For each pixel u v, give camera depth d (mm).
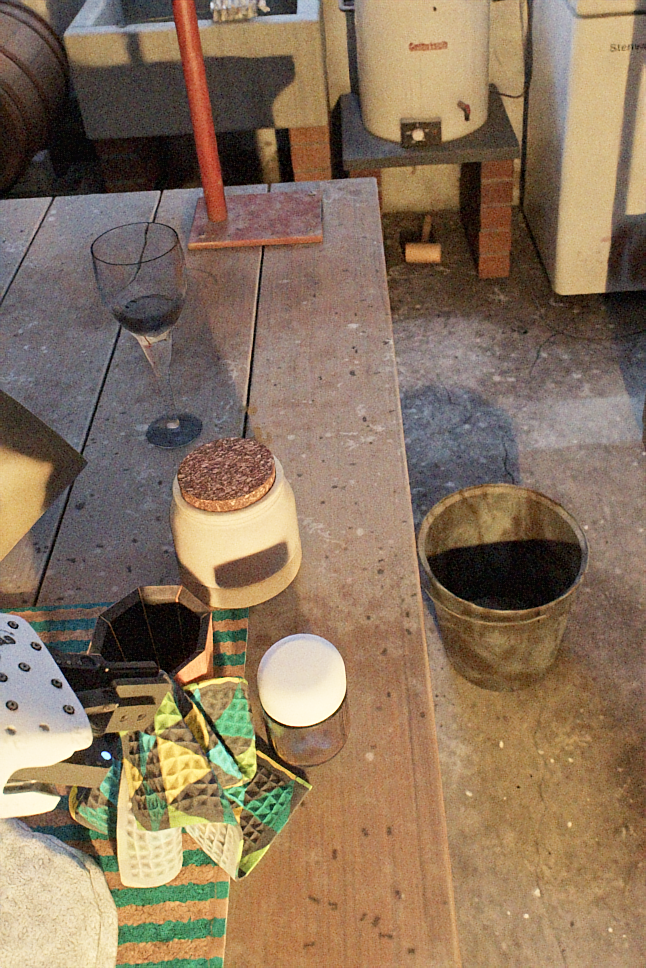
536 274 2773
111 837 644
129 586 823
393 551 836
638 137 2350
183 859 629
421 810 650
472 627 1557
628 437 2180
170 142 2976
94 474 942
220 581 773
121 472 941
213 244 1292
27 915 593
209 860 627
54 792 487
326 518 873
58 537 876
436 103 2492
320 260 1254
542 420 2244
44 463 803
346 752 687
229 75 2344
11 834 634
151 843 600
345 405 1004
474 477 2102
